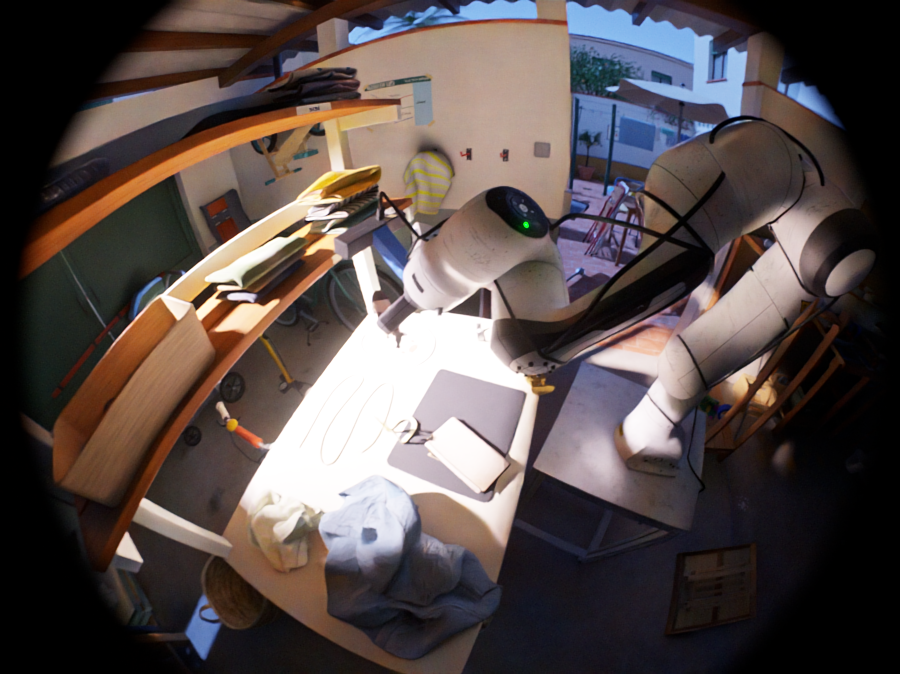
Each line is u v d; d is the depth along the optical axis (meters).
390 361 0.868
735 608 0.467
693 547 0.868
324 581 0.411
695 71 3.102
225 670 0.385
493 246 0.259
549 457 0.623
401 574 0.377
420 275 0.333
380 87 1.160
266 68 1.503
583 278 2.714
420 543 0.428
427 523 0.522
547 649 0.678
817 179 0.081
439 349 0.899
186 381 0.251
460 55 0.955
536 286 0.298
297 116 0.306
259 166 1.702
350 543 0.457
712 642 0.398
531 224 0.250
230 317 0.370
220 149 0.307
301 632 0.712
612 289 0.229
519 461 0.617
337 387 0.804
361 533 0.441
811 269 0.111
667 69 5.567
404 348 0.906
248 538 0.423
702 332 0.335
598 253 3.127
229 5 0.435
